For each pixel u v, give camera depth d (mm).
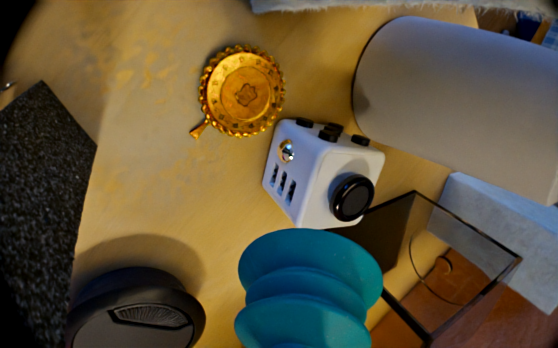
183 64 84
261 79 92
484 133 79
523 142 70
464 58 83
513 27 1632
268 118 100
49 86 68
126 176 90
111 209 92
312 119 118
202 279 128
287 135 101
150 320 101
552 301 143
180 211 106
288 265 52
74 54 68
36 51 62
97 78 74
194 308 108
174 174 99
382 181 163
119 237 98
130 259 104
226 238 124
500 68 75
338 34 106
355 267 53
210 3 80
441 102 88
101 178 86
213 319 145
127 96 80
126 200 94
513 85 71
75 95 72
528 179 74
